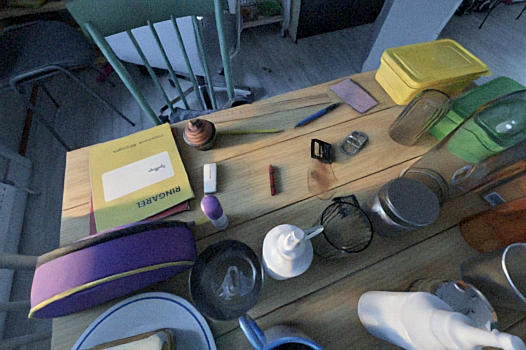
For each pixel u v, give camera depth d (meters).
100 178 0.387
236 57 1.847
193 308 0.285
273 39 1.989
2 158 1.140
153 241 0.263
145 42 0.901
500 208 0.363
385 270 0.326
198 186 0.396
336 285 0.315
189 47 0.867
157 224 0.280
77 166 0.417
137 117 1.492
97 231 0.339
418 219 0.282
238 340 0.283
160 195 0.370
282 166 0.418
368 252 0.339
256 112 0.487
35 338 0.395
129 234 0.253
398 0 1.277
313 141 0.427
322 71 1.753
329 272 0.324
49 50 1.087
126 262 0.236
